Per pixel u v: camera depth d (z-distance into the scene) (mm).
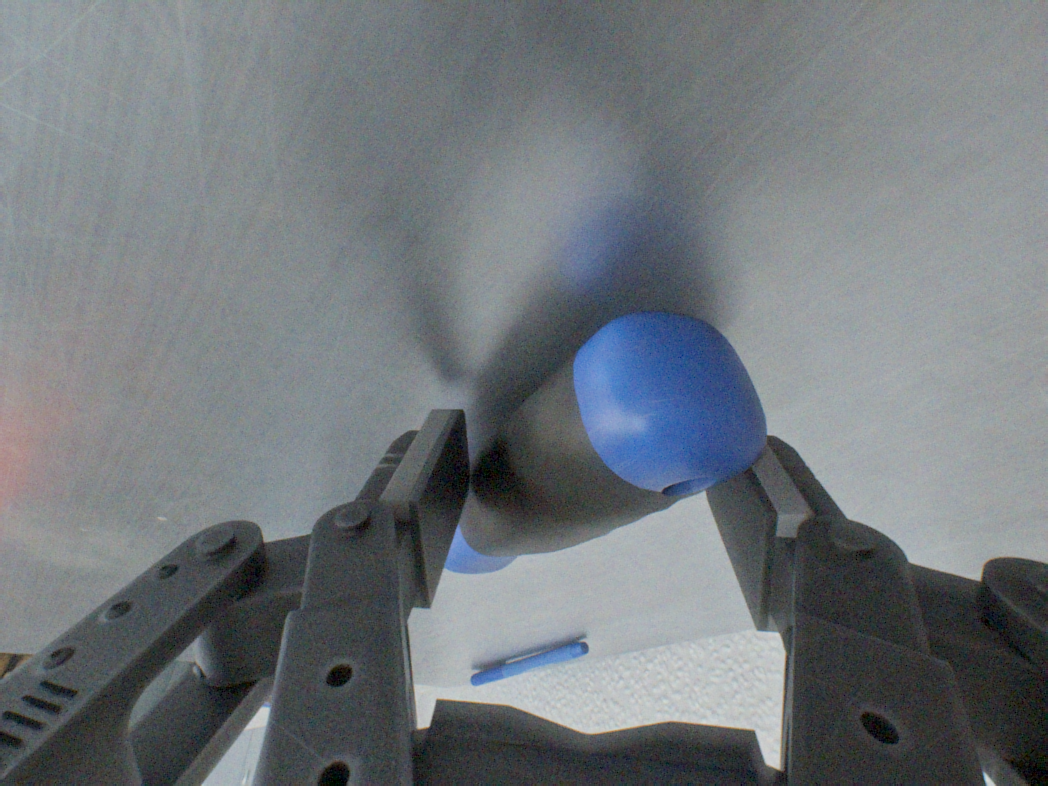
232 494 170
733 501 96
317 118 74
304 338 110
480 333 108
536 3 63
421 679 458
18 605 273
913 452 144
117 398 128
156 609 67
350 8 63
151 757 69
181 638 65
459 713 54
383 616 57
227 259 94
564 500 96
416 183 82
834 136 75
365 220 87
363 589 68
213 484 165
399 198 84
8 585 246
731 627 301
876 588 64
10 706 56
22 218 88
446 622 299
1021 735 62
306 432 140
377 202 84
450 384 122
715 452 79
